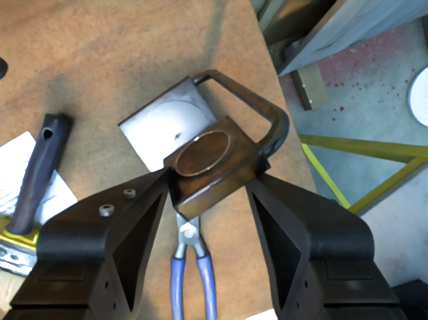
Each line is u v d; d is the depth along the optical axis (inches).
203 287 12.13
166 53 10.35
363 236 2.82
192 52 10.39
